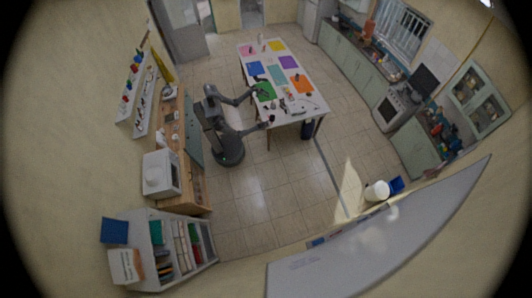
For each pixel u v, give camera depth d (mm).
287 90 2303
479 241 184
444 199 650
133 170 1342
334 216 2297
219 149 2420
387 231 813
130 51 1538
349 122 3088
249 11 5764
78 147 710
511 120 561
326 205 2382
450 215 435
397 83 2521
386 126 2755
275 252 1817
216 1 3782
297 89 2425
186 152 2007
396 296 258
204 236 2059
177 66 4037
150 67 1861
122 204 1041
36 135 365
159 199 1543
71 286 284
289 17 4882
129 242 833
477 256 151
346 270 581
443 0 1093
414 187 1764
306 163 2711
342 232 1394
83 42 733
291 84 2478
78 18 605
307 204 2401
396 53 2481
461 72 1218
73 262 385
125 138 1321
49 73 442
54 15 348
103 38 997
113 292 539
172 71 3169
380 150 2794
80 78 753
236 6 4108
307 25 4144
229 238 2173
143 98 1707
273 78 2542
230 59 4047
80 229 545
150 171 1373
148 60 2056
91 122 876
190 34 3494
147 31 2008
